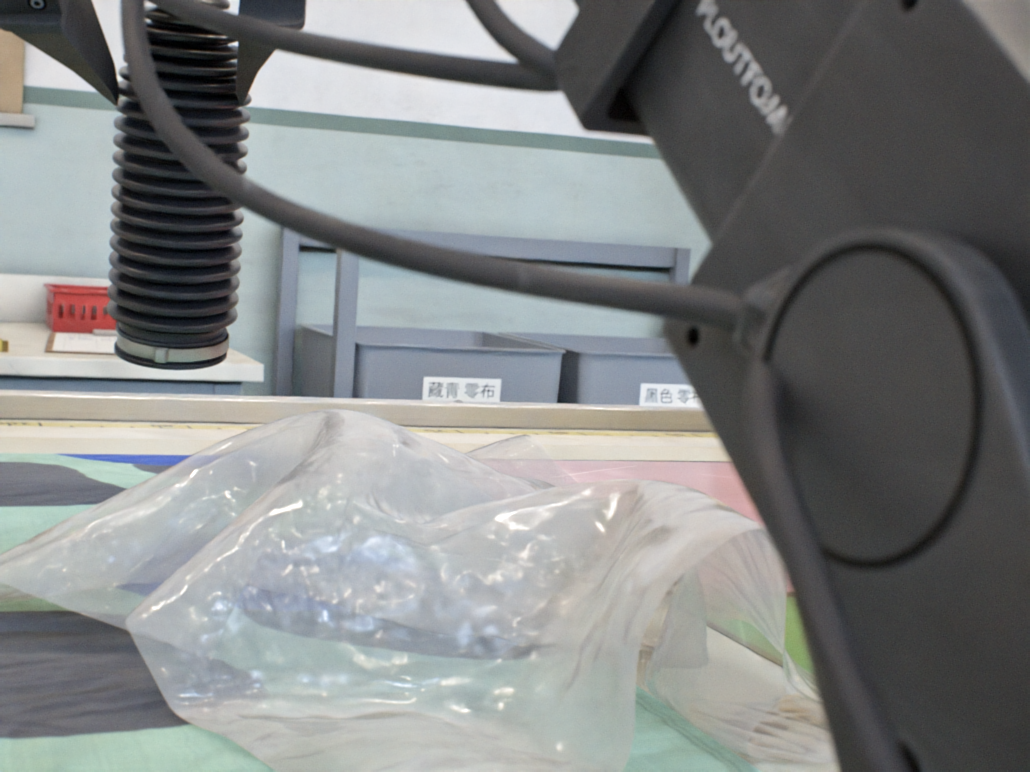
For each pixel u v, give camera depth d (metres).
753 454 0.154
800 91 0.181
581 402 2.513
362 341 2.778
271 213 0.218
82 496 0.765
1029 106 0.144
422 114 2.824
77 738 0.415
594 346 2.943
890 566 0.146
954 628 0.139
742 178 0.191
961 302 0.138
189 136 0.235
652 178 3.004
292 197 2.757
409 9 2.792
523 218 2.919
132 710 0.441
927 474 0.142
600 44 0.211
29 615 0.536
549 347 2.541
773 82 0.186
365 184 2.802
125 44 0.255
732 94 0.193
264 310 2.763
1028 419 0.134
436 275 0.200
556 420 1.192
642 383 2.540
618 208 2.986
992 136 0.148
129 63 0.252
